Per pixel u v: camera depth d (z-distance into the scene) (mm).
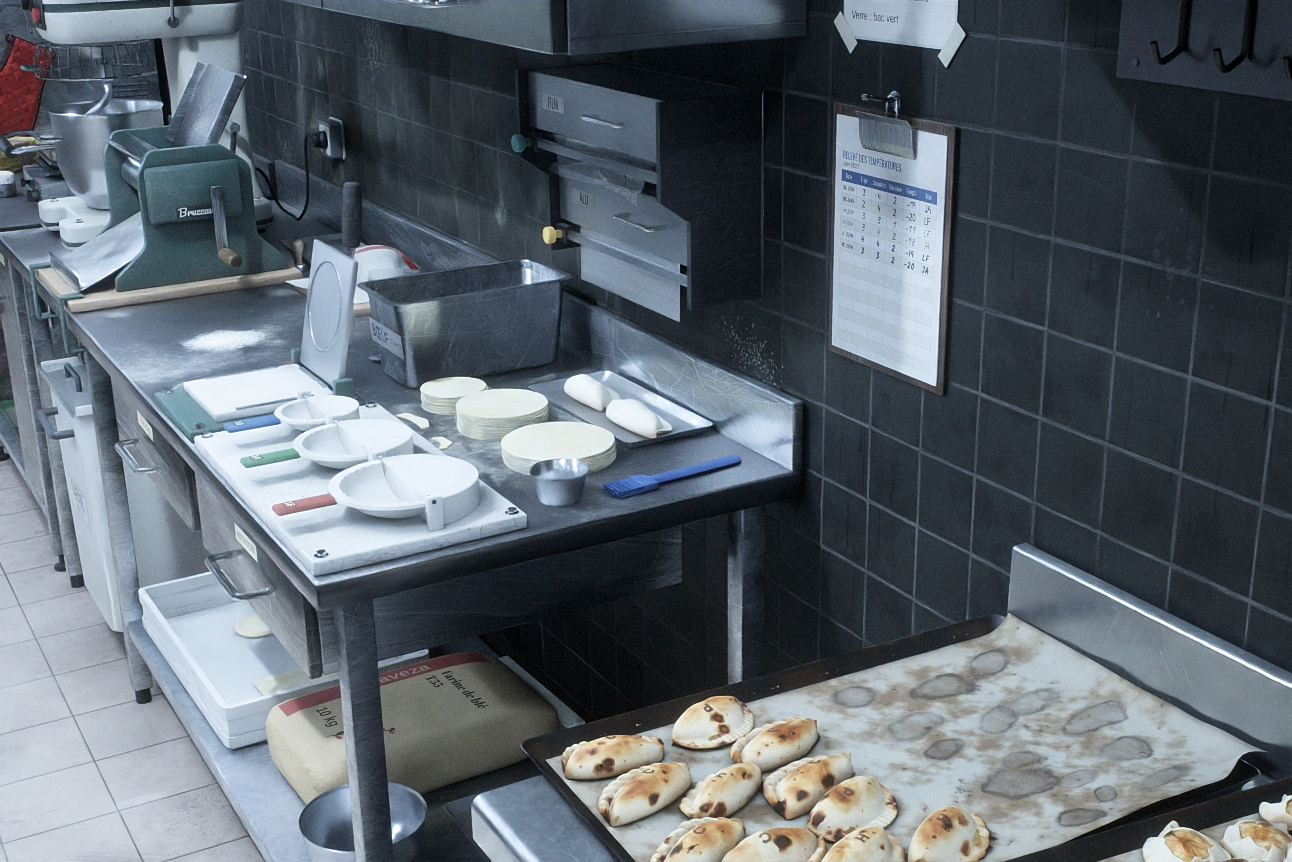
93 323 2988
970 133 1797
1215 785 1537
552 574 2172
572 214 2466
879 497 2075
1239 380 1530
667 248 2230
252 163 3716
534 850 1458
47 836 2995
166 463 2571
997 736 1622
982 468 1885
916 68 1858
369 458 2129
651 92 2155
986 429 1866
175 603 3376
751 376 2293
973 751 1598
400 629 2078
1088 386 1708
